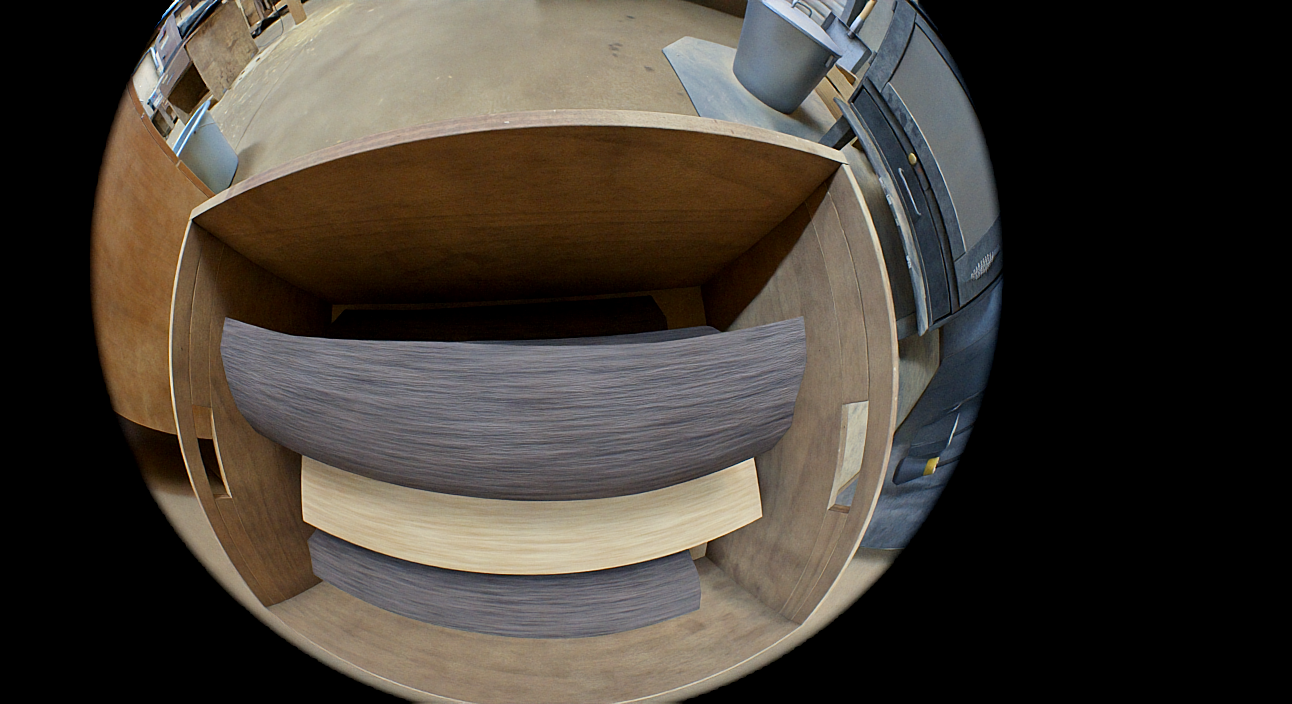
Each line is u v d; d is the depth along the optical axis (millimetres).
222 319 174
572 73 578
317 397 137
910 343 337
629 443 139
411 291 354
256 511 115
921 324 200
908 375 306
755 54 478
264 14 1231
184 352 106
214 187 453
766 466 212
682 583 141
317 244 219
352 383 138
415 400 137
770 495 186
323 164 133
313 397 137
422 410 136
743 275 301
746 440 138
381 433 135
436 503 193
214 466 246
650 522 180
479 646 102
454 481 141
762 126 536
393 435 135
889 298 102
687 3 806
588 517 188
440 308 405
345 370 141
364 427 135
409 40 671
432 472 140
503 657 85
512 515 190
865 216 122
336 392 137
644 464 138
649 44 639
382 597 120
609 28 664
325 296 363
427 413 136
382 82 596
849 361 135
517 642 118
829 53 311
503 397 138
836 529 70
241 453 143
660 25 693
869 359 113
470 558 160
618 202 200
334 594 114
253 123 620
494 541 173
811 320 188
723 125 138
